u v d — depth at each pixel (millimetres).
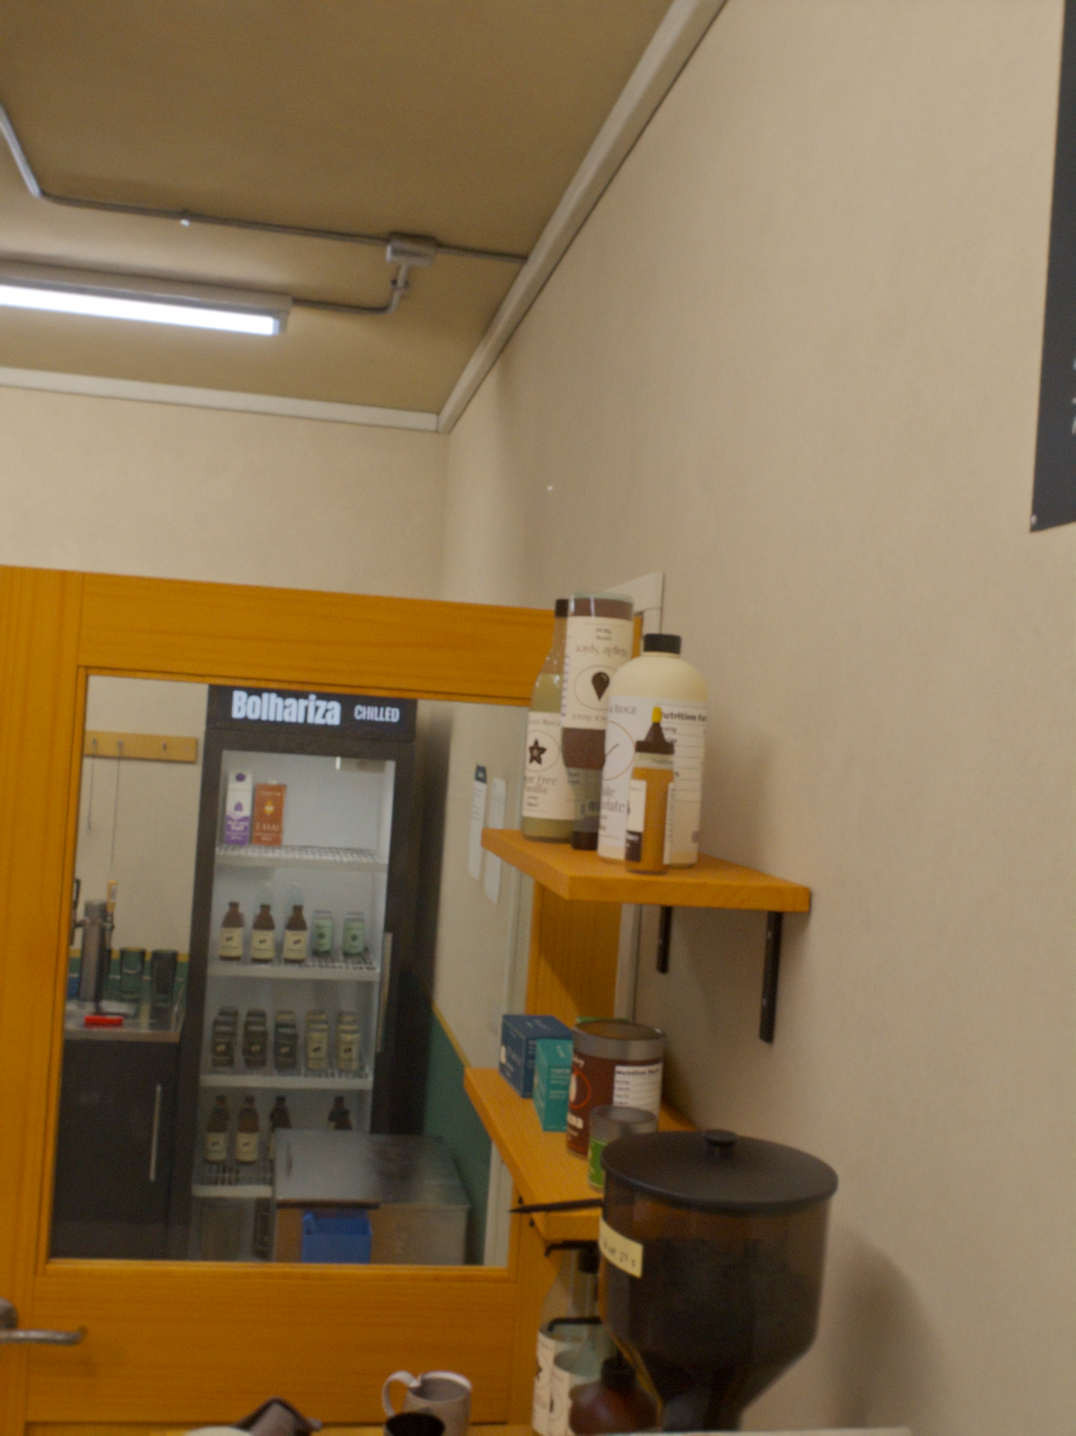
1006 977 1043
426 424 4880
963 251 1192
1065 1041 961
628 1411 1582
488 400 4022
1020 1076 1014
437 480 4933
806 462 1520
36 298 3530
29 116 2624
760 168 1744
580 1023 1604
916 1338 1138
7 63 2409
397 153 2682
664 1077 1875
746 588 1686
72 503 4714
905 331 1295
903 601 1260
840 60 1502
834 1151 1322
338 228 3116
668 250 2157
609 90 2359
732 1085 1612
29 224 3226
